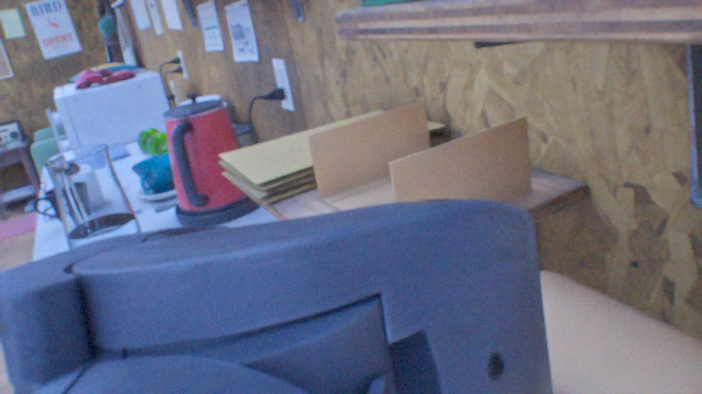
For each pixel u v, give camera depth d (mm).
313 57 1096
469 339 113
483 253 118
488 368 117
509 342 125
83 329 85
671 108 463
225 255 85
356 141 661
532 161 634
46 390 65
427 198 515
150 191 1327
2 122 4782
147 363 66
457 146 518
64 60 4884
